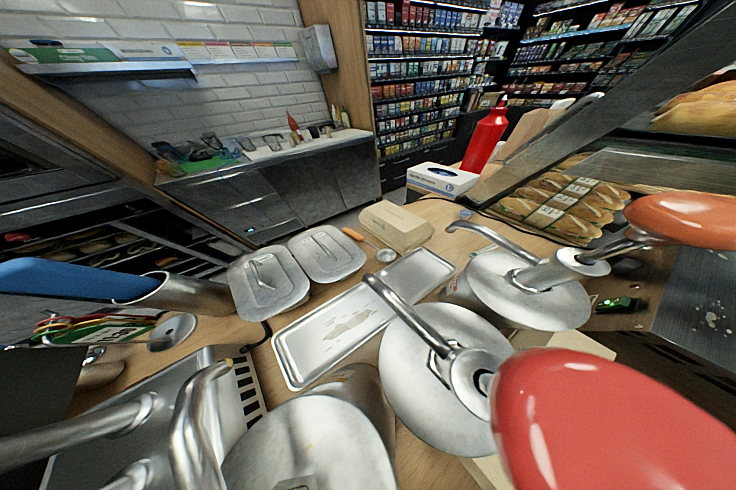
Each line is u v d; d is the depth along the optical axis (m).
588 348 0.171
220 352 0.206
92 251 0.881
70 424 0.125
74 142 0.639
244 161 1.034
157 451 0.142
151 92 0.987
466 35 1.429
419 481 0.164
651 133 0.236
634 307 0.180
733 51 0.163
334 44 1.062
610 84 1.680
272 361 0.243
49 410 0.173
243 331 0.275
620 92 0.218
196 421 0.076
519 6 1.457
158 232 1.144
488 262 0.181
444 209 0.488
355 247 0.303
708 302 0.164
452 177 0.516
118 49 0.748
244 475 0.090
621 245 0.090
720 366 0.131
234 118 1.256
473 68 1.989
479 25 1.369
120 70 0.777
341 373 0.179
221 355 0.205
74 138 0.641
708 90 0.338
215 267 1.336
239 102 1.213
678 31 1.378
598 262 0.110
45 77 0.744
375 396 0.147
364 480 0.087
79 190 0.669
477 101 2.133
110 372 0.232
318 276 0.263
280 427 0.102
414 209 0.497
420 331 0.100
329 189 1.471
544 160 0.317
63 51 0.704
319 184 1.379
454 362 0.077
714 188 0.217
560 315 0.139
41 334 0.173
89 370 0.218
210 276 1.408
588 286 0.277
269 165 1.073
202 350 0.196
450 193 0.521
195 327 0.283
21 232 0.660
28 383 0.175
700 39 0.169
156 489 0.128
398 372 0.118
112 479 0.129
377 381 0.184
